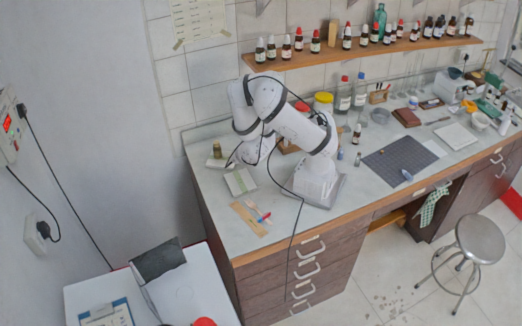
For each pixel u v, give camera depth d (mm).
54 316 777
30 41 783
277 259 1085
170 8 950
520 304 1545
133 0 877
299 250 1109
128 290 796
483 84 1725
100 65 964
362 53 1195
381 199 1105
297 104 1374
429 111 1515
